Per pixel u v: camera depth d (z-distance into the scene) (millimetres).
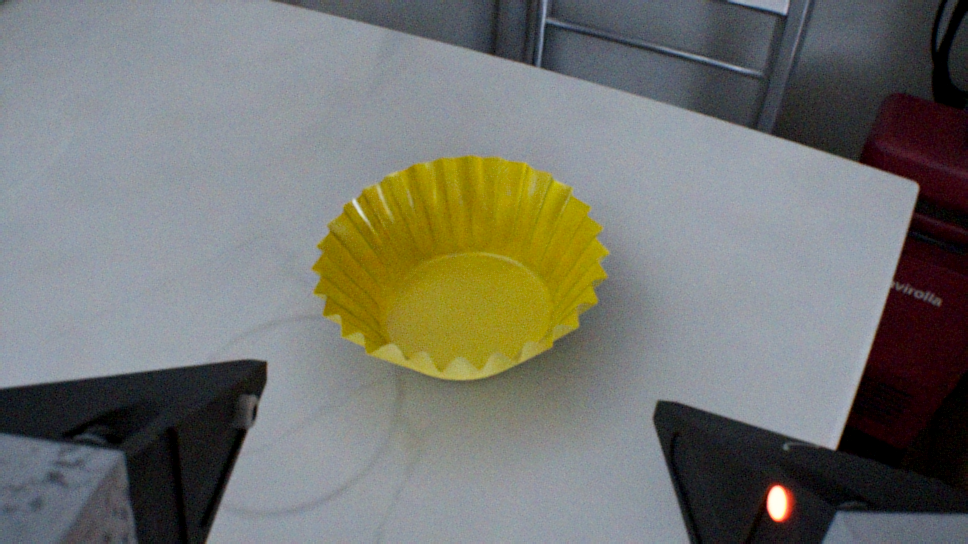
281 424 179
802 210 225
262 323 206
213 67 331
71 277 227
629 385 181
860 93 919
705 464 113
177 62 339
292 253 227
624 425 172
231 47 345
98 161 279
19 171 280
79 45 370
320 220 238
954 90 769
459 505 160
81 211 254
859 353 182
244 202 249
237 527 159
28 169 280
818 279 202
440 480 165
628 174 245
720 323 193
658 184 239
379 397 184
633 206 232
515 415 177
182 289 219
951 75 826
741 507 99
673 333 192
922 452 1088
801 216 223
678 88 1098
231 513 162
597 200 235
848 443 1045
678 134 260
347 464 170
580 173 247
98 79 335
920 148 632
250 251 229
